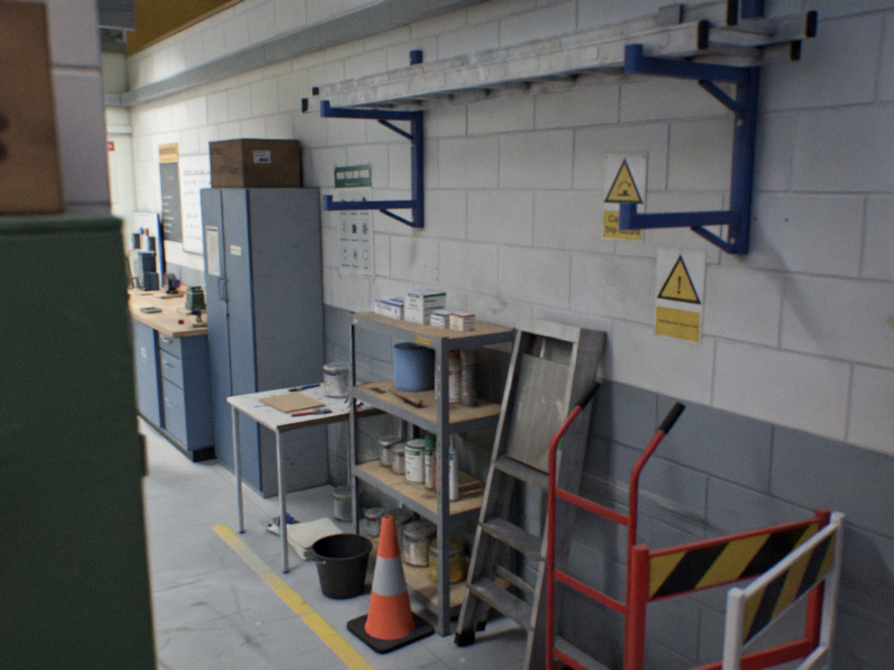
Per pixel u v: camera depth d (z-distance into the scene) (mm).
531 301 3373
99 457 1061
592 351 3011
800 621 2492
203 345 5484
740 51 2262
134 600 1115
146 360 6093
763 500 2554
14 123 1026
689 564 2135
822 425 2364
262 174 4857
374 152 4292
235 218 4788
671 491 2861
